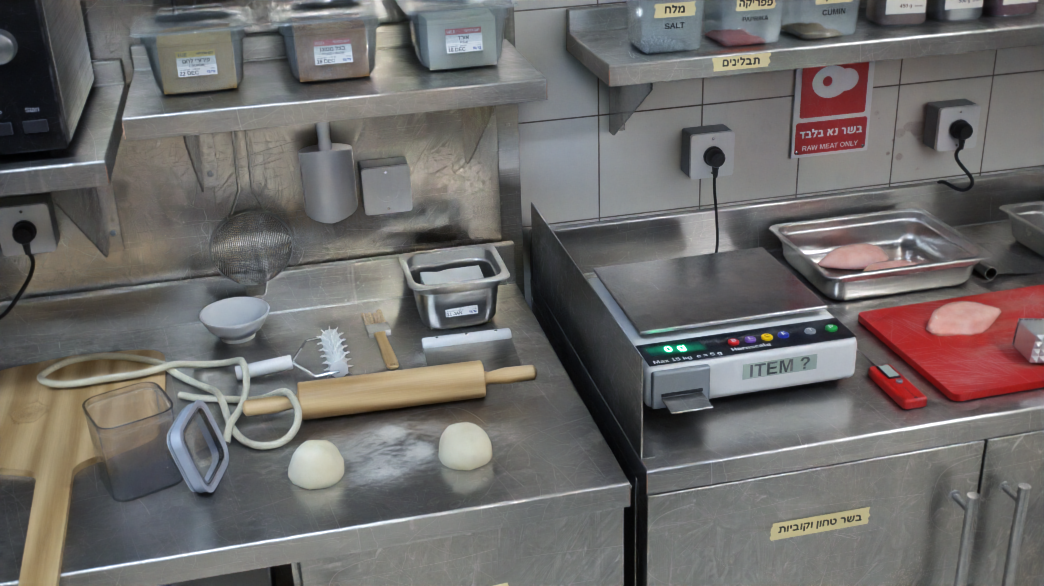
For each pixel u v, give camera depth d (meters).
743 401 1.820
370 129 2.091
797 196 2.340
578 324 1.942
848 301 2.125
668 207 2.286
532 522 1.622
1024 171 2.413
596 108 2.171
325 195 2.076
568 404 1.830
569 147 2.190
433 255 2.142
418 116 2.101
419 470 1.678
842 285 2.095
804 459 1.711
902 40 1.961
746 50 1.918
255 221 2.111
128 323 2.108
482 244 2.164
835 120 2.282
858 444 1.723
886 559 1.827
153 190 2.048
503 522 1.611
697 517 1.710
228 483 1.665
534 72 1.838
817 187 2.342
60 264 2.063
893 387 1.806
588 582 1.712
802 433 1.731
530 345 2.013
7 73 1.525
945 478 1.787
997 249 2.302
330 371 1.903
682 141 2.222
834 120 2.282
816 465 1.721
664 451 1.701
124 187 2.034
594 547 1.689
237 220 2.103
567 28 2.080
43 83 1.540
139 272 2.100
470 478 1.655
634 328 1.868
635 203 2.266
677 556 1.730
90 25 1.917
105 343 2.076
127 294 2.086
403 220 2.174
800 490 1.733
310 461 1.637
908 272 2.107
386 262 2.172
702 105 2.216
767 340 1.814
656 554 1.720
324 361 1.987
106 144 1.643
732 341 1.806
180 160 2.037
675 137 2.230
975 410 1.772
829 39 1.966
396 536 1.581
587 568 1.702
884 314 2.039
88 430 1.790
